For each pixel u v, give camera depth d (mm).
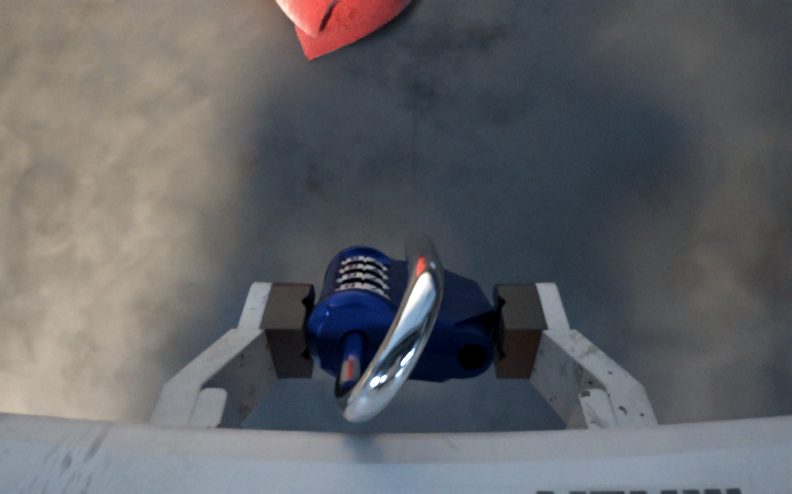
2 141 263
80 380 224
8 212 250
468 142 254
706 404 214
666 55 267
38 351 228
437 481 76
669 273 232
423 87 264
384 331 111
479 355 119
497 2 279
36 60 279
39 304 235
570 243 238
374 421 217
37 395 222
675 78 263
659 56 267
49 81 274
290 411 219
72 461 76
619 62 266
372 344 112
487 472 77
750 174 246
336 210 245
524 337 115
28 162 259
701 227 238
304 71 269
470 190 246
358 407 75
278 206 247
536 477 76
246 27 279
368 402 74
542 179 247
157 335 230
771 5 277
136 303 234
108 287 237
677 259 234
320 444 81
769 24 273
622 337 224
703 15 275
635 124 255
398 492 75
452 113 259
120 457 77
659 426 84
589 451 80
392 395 74
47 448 77
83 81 273
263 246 241
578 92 261
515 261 236
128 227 246
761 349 220
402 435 84
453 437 83
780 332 222
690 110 257
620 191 245
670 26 273
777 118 255
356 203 246
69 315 233
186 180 252
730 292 229
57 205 250
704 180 245
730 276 231
